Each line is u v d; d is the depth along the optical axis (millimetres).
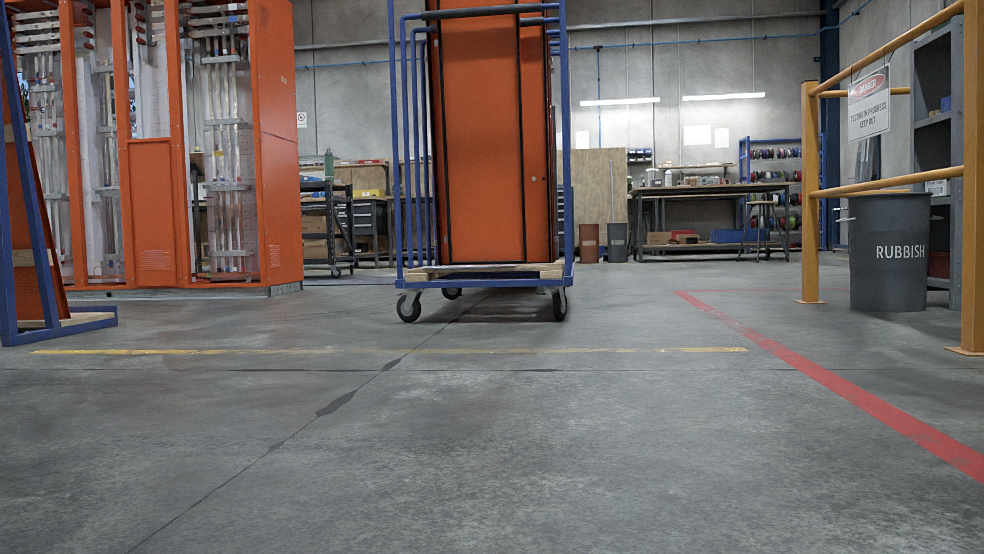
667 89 10180
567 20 10313
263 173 4270
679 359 1849
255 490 958
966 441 1071
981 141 1743
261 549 772
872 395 1385
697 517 826
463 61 2907
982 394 1361
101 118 4525
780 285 4115
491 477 987
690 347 2033
